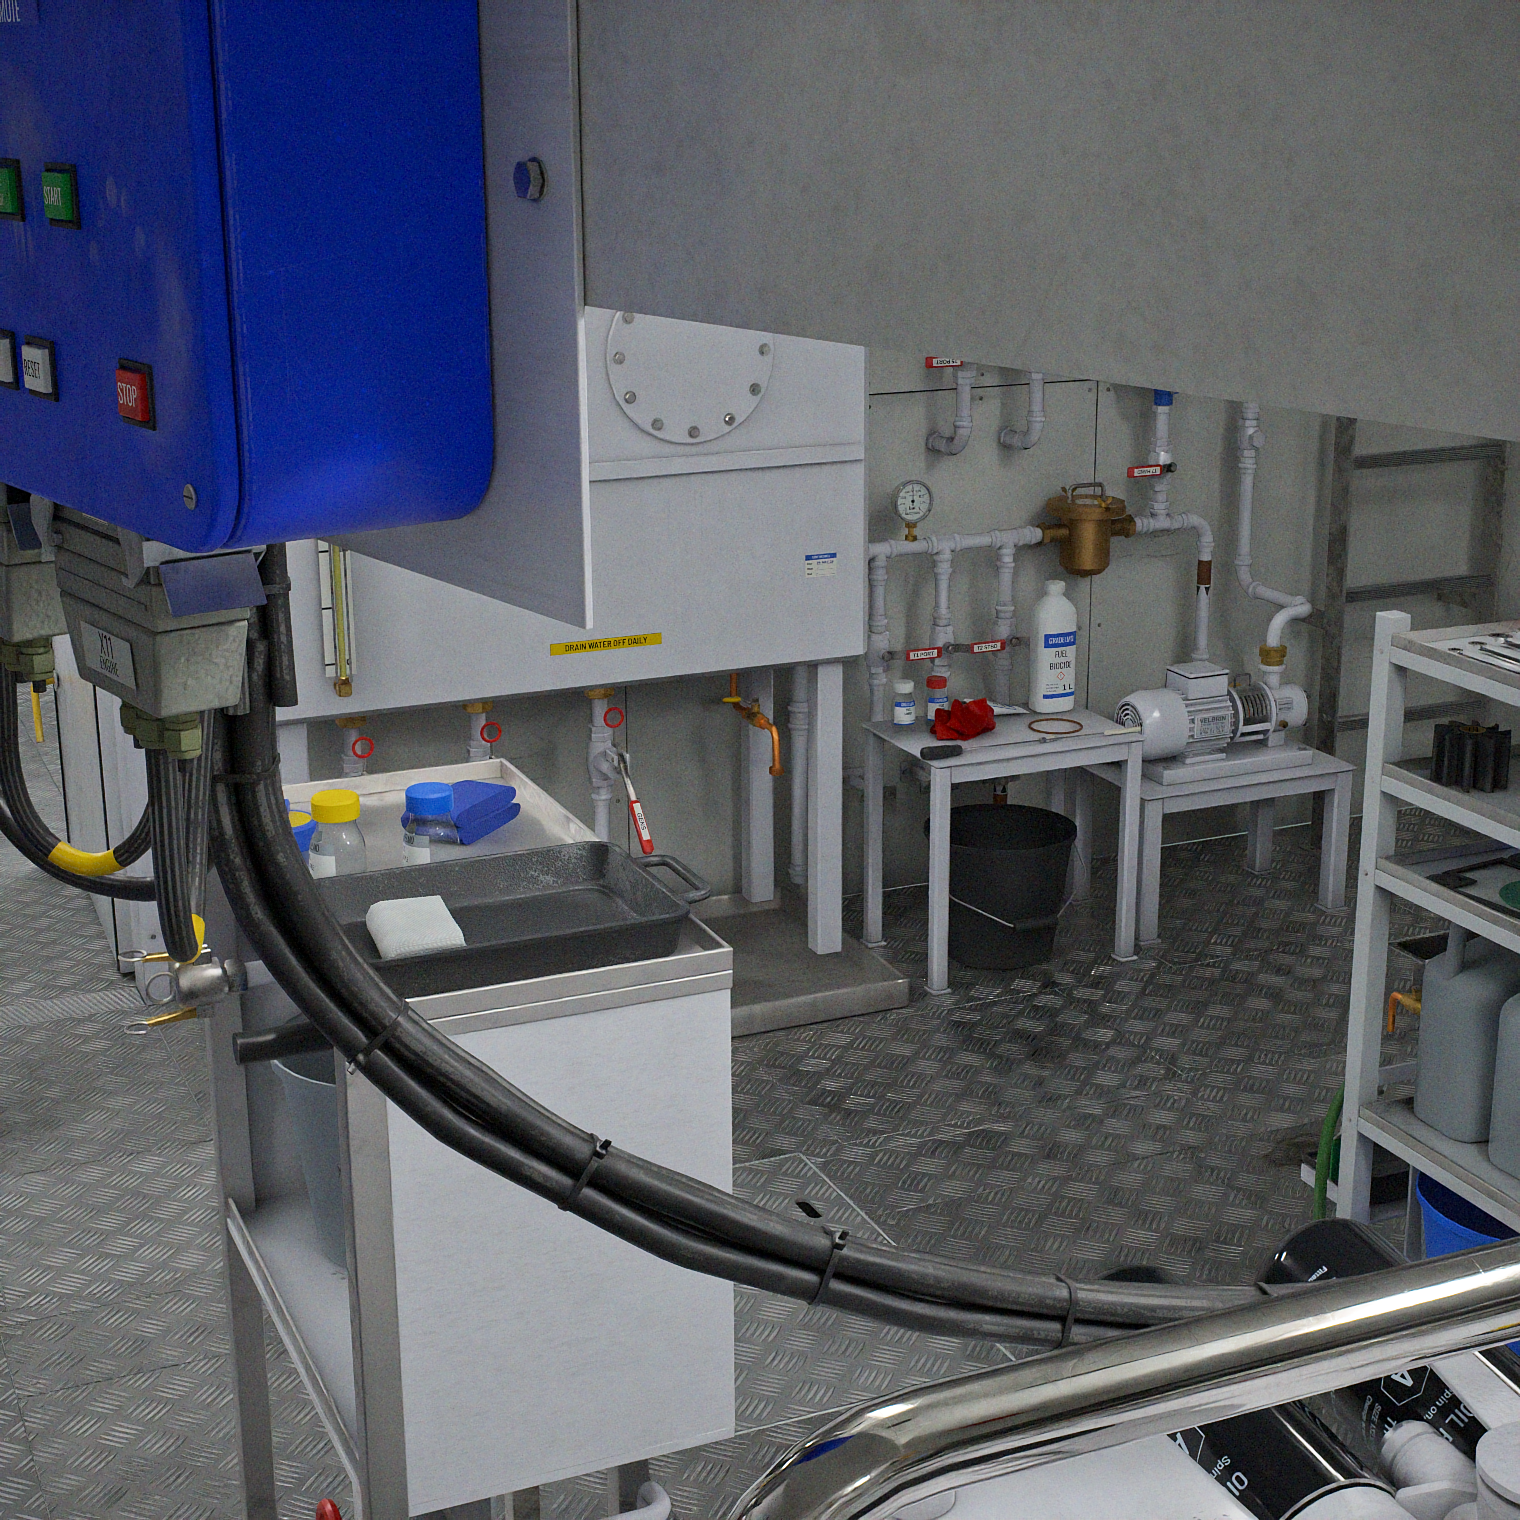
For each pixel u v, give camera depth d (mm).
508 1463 1902
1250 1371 993
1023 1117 4020
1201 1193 3752
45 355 1022
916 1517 1595
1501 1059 2945
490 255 962
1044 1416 956
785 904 4946
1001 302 736
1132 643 5207
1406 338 618
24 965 4713
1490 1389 1763
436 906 1911
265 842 1355
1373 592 5198
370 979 1393
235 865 1359
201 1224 3670
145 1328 3372
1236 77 647
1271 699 4862
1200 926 4886
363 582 3987
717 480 4198
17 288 1043
